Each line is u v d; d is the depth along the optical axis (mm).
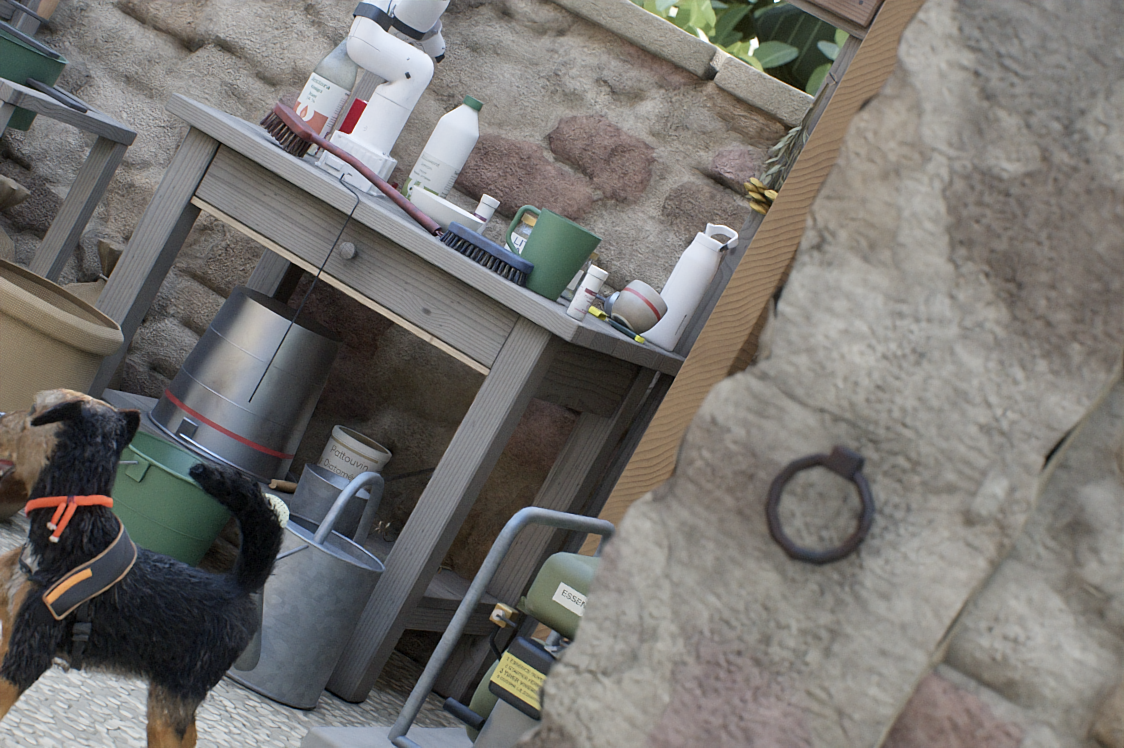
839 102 5284
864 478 2417
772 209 5307
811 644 2445
